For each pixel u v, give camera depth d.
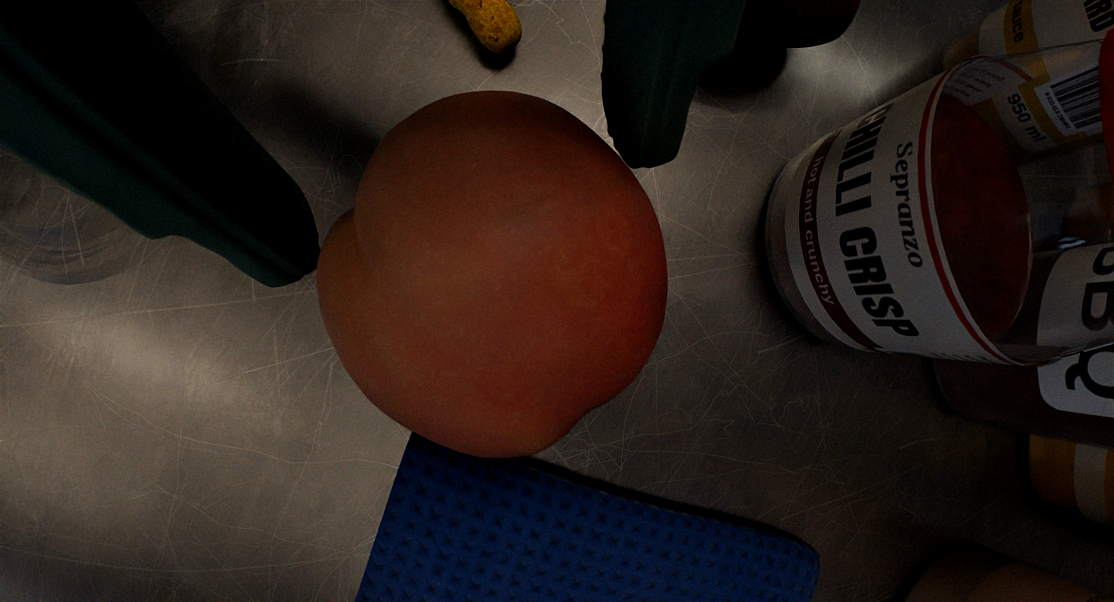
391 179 0.078
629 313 0.087
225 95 0.138
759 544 0.144
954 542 0.171
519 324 0.076
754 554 0.142
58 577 0.106
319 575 0.128
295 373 0.134
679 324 0.158
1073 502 0.156
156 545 0.117
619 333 0.086
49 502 0.110
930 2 0.201
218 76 0.138
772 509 0.157
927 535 0.168
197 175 0.063
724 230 0.164
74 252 0.122
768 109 0.173
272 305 0.135
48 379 0.115
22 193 0.119
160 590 0.115
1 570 0.100
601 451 0.148
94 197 0.052
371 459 0.135
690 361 0.157
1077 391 0.112
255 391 0.131
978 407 0.157
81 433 0.116
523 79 0.157
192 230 0.067
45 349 0.116
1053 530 0.185
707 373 0.158
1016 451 0.183
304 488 0.130
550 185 0.078
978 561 0.151
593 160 0.087
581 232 0.079
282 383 0.133
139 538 0.116
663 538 0.136
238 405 0.129
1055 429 0.127
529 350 0.078
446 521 0.125
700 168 0.165
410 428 0.088
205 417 0.127
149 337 0.125
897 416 0.170
